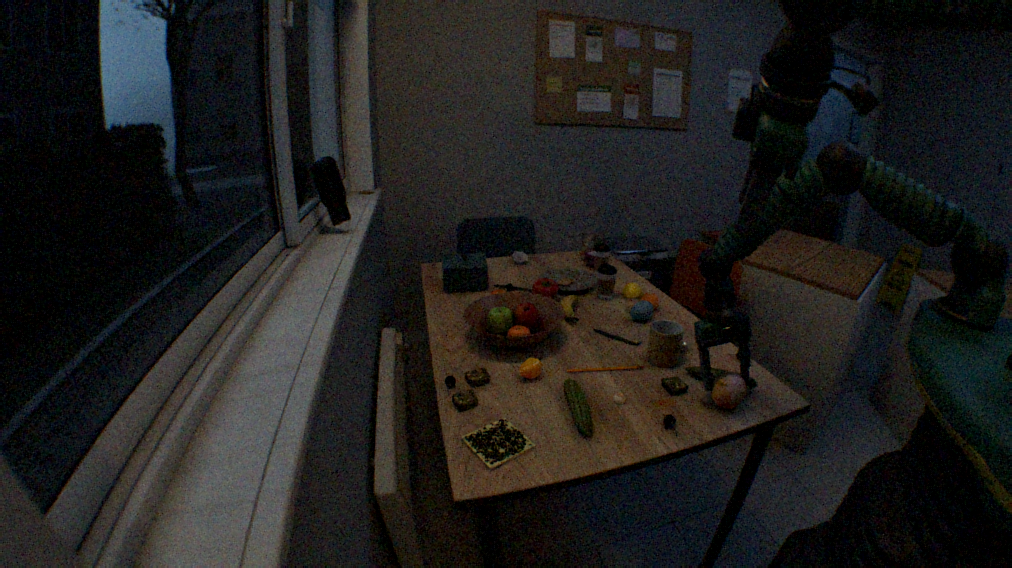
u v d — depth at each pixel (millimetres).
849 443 1655
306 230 972
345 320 875
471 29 2017
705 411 862
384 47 1925
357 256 936
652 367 1028
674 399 905
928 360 457
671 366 1028
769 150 356
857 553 516
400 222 2280
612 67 2292
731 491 1480
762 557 1181
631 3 2188
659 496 1485
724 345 1124
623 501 1470
